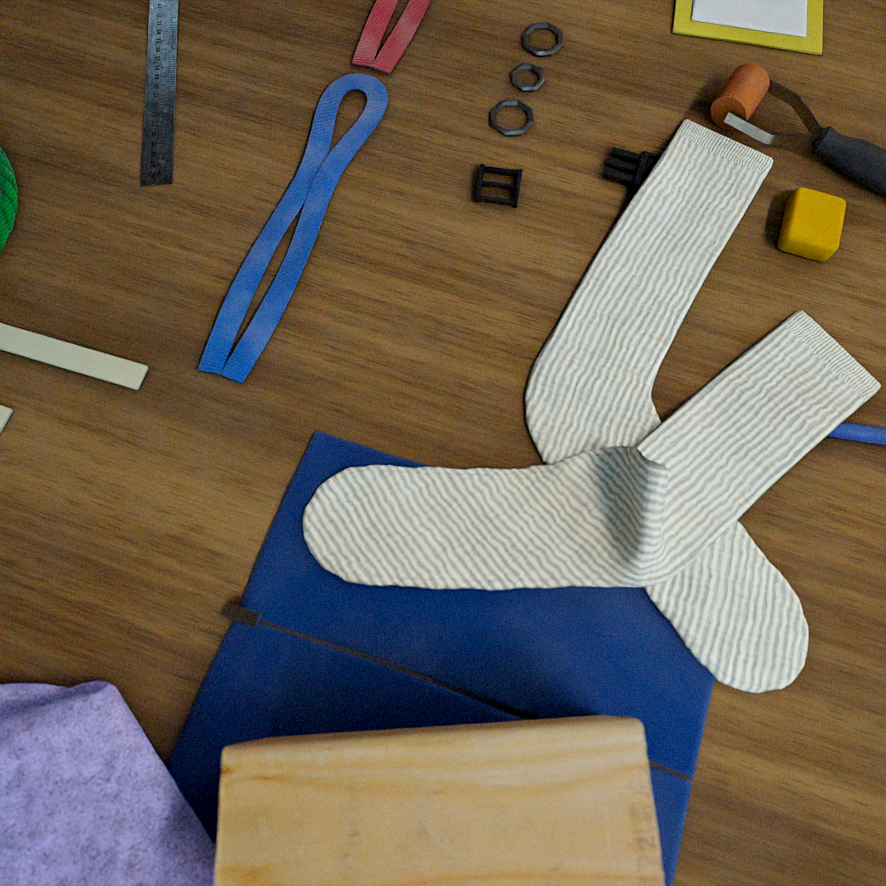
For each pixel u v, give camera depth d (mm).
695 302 513
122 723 393
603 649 431
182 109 566
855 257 528
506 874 311
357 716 416
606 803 322
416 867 312
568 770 327
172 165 546
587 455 464
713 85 581
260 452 471
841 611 441
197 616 435
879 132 567
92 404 481
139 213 532
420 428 478
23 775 369
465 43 593
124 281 513
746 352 497
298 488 461
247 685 421
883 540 457
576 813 320
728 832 400
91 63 580
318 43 591
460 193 542
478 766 327
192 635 431
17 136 554
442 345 499
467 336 502
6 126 558
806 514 462
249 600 437
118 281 513
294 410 481
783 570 449
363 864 312
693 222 531
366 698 419
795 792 407
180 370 490
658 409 485
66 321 501
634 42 596
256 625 415
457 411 483
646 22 603
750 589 440
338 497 455
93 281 512
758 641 429
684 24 599
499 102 572
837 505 464
